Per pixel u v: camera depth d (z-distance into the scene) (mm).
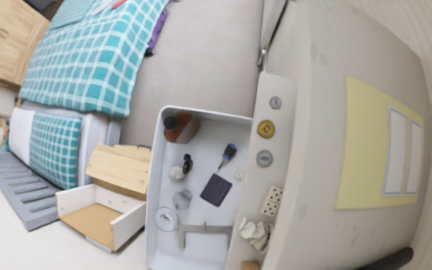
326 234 72
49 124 605
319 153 74
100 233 495
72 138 637
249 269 221
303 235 72
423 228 62
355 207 72
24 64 927
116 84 838
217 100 1286
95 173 683
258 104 256
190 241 547
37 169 606
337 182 73
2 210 208
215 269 516
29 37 807
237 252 247
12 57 638
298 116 86
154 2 926
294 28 554
